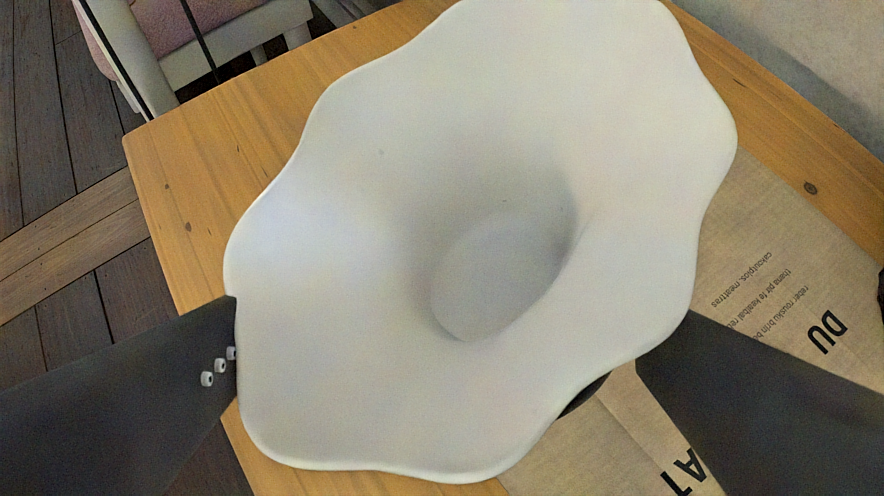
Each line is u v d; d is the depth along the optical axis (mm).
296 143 331
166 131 348
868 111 331
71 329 919
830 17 323
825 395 66
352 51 374
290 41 811
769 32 374
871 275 250
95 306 942
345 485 224
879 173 288
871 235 267
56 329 920
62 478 55
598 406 230
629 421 225
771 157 300
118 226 1039
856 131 348
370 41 379
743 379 80
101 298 957
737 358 84
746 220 274
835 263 255
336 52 375
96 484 61
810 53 352
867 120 335
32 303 955
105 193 1091
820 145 302
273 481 226
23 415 56
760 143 306
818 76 355
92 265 992
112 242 1019
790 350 234
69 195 1099
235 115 350
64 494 54
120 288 959
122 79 526
